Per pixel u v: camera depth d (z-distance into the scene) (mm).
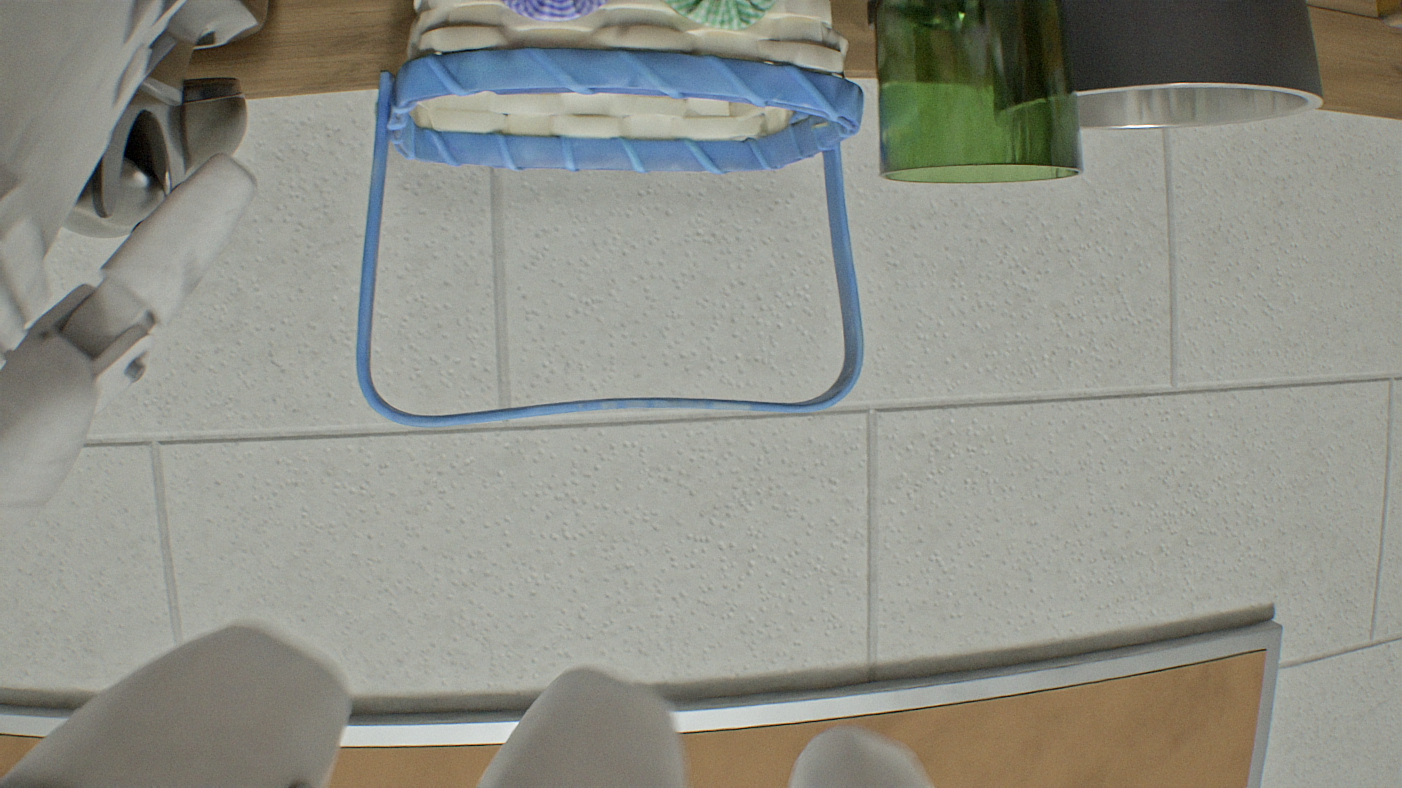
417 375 596
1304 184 656
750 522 626
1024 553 649
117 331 151
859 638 640
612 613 620
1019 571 649
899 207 622
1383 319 673
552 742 61
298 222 581
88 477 577
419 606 607
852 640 639
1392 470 684
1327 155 657
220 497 588
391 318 592
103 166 329
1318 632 686
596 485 613
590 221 601
